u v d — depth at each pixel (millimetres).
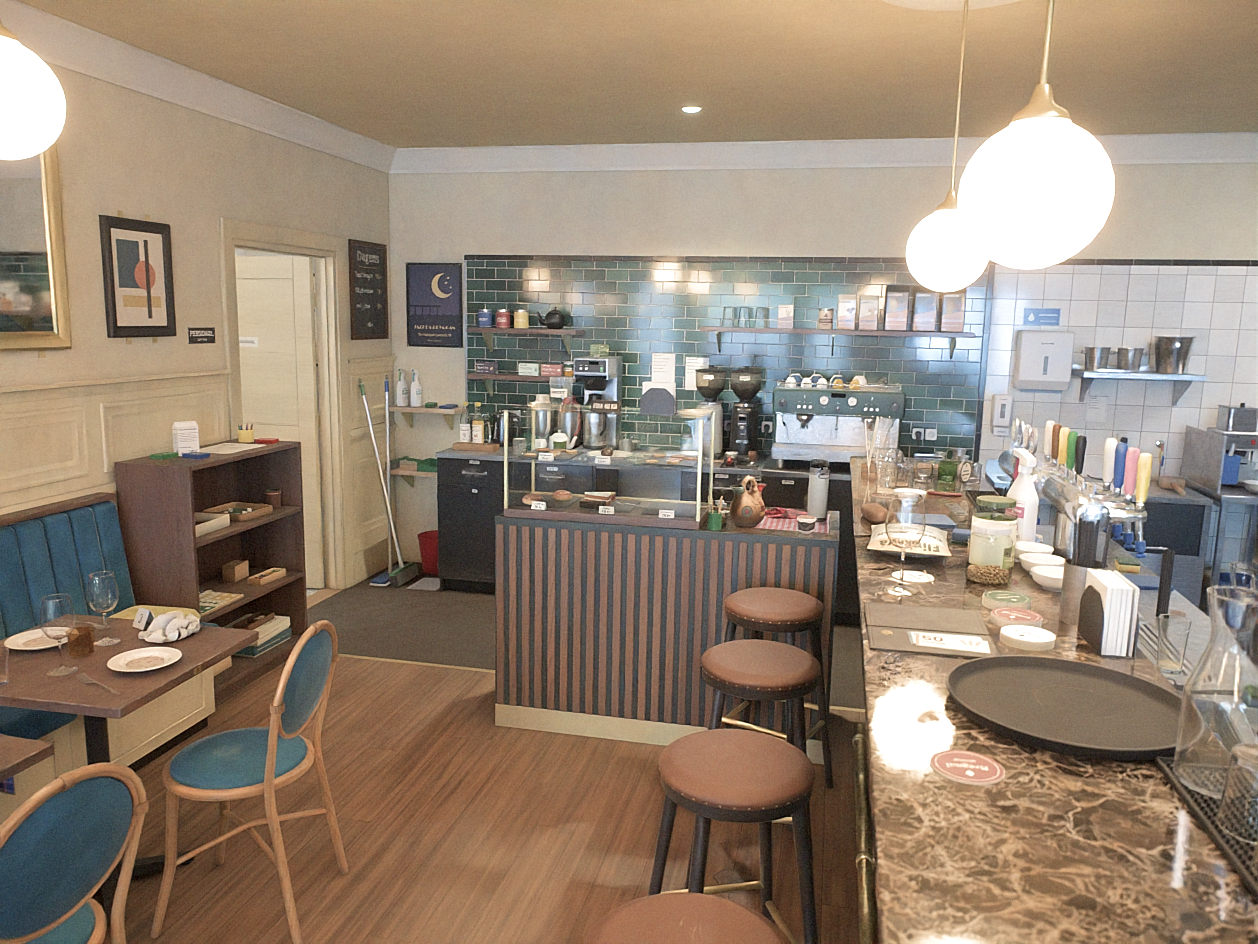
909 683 1532
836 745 3912
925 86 4205
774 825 3284
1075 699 1470
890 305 5546
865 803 3014
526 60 3912
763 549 3663
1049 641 1702
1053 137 1552
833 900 2866
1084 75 3965
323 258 5614
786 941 1534
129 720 3464
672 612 3777
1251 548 5402
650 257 5938
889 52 3686
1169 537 4962
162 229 4178
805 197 5686
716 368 5961
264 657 4524
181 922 2700
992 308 5549
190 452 4141
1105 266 5383
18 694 2459
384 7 3268
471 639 5094
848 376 5790
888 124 5032
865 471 3520
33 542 3478
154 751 3662
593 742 3893
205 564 4567
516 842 3145
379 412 6280
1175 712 1423
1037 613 1863
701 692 3812
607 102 4651
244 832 3170
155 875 2921
